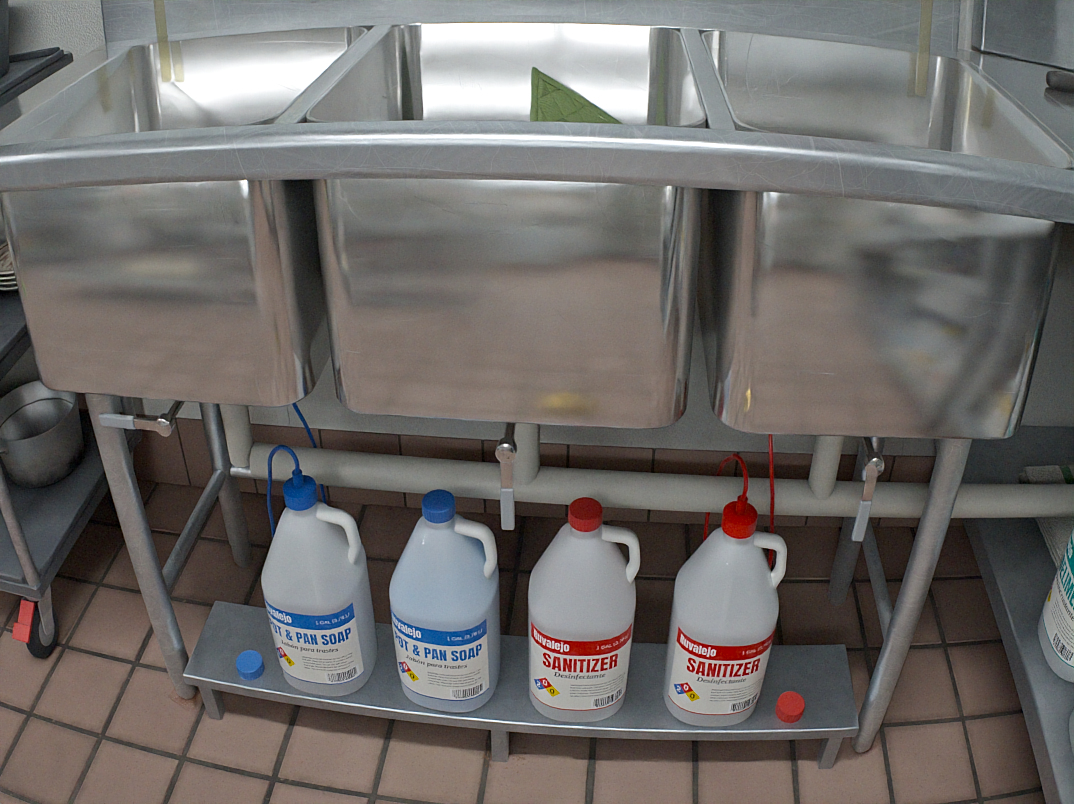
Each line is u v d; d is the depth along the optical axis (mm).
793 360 900
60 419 1706
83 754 1268
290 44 1253
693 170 782
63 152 862
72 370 1042
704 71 978
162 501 1804
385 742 1323
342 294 942
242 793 1233
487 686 1237
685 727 1197
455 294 922
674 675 1182
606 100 1230
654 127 799
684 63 1054
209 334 987
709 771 1242
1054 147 819
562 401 960
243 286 953
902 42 1164
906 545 1598
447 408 985
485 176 815
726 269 900
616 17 1220
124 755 1275
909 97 1150
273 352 989
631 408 952
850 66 1148
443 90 1256
